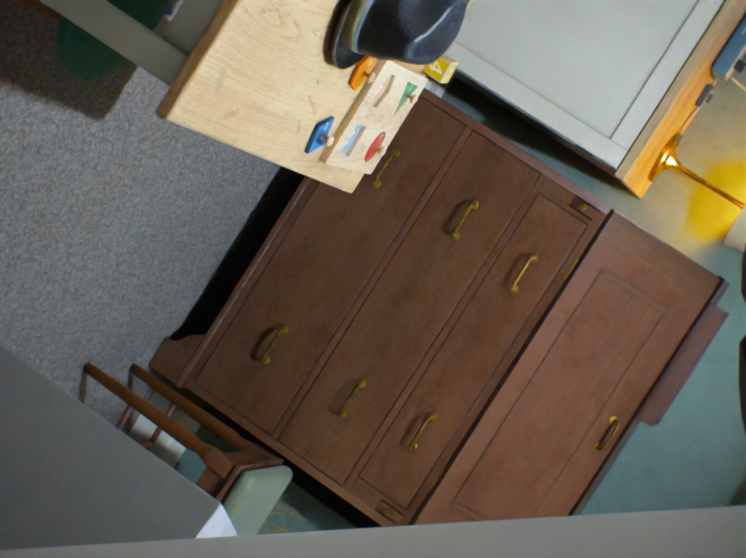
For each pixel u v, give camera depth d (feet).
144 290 13.782
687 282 14.443
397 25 8.536
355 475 14.425
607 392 14.493
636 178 14.615
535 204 14.217
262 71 8.133
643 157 14.297
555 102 14.268
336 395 14.489
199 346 14.743
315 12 8.292
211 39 7.478
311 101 8.951
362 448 14.415
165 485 7.110
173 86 7.503
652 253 14.256
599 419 14.526
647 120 14.080
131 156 12.095
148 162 12.410
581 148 14.253
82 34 8.178
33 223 11.351
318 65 8.741
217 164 13.600
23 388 7.262
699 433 15.385
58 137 10.959
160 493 7.100
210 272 14.897
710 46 14.035
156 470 7.131
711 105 15.524
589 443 14.576
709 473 15.346
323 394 14.514
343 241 14.551
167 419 13.406
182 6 7.690
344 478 14.434
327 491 15.611
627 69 14.155
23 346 12.345
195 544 0.306
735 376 15.345
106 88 11.154
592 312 14.230
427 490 14.284
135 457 7.151
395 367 14.394
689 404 15.418
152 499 7.093
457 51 14.451
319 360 14.548
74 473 7.139
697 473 15.369
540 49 14.320
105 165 11.807
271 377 14.620
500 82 14.358
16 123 10.376
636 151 14.062
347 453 14.441
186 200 13.465
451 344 14.302
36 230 11.450
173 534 7.044
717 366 15.384
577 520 0.305
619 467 15.520
